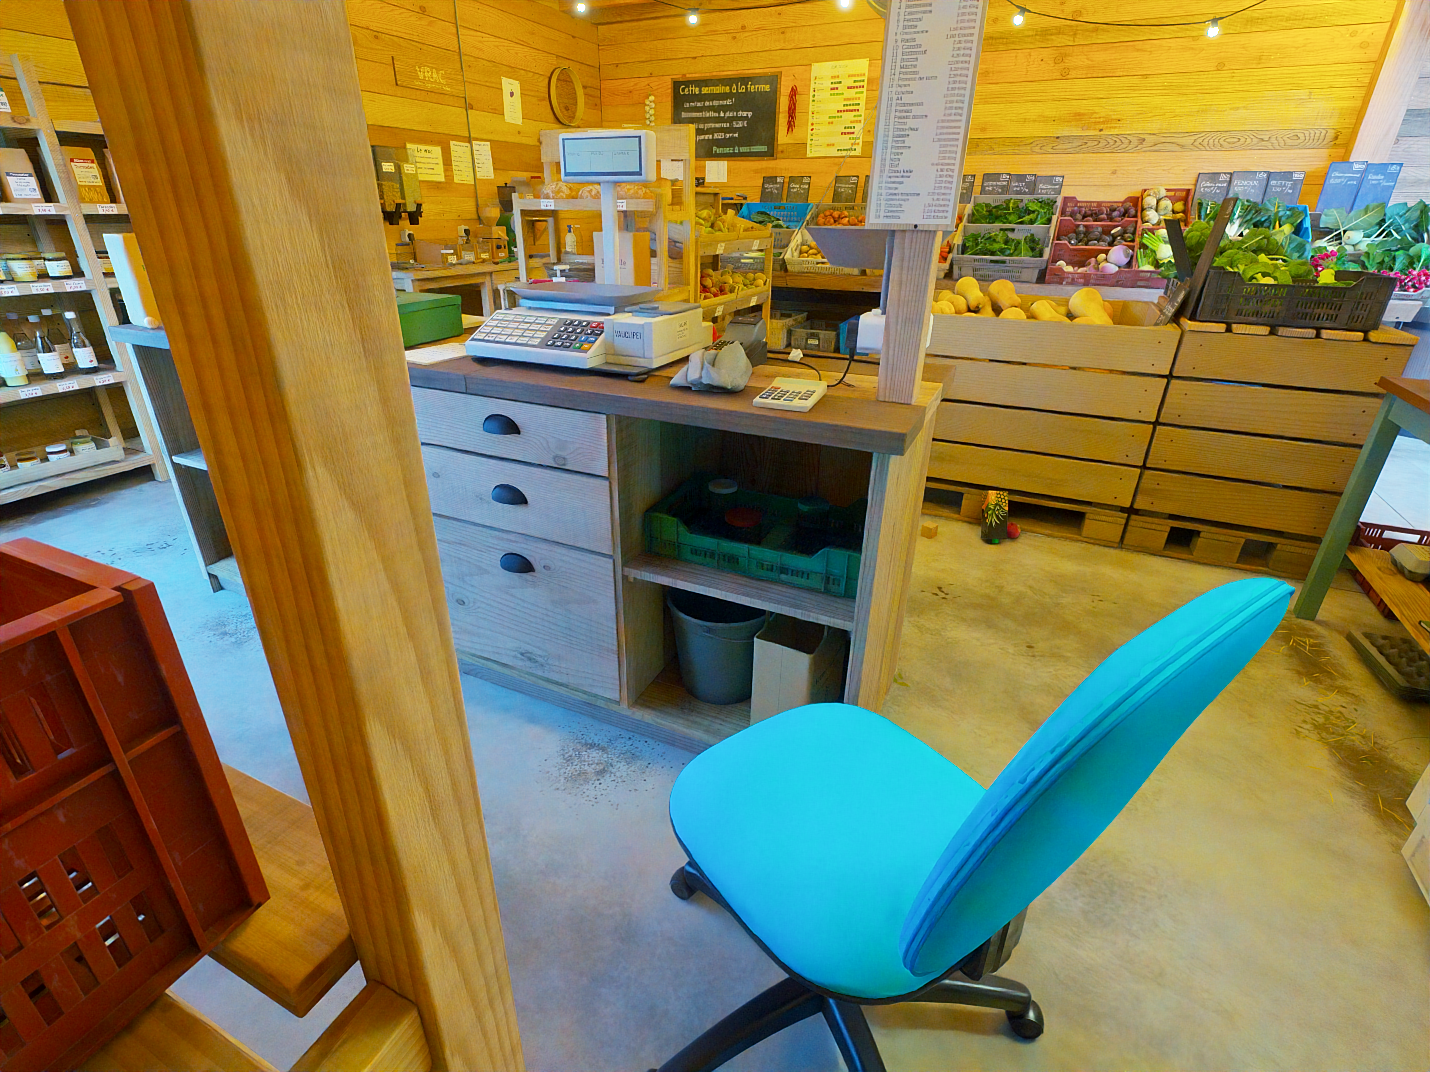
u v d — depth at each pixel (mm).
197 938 282
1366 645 2086
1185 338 2447
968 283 3367
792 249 5358
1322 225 4368
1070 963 1252
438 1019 298
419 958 280
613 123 6455
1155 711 486
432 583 245
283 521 203
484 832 302
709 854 938
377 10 4298
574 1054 1109
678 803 1021
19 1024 235
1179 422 2549
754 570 1501
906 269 1211
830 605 1410
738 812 968
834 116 5641
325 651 220
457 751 275
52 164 2801
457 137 5034
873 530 1248
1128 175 4974
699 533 1529
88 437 3172
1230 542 2625
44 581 256
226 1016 1156
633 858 1445
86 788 241
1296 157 4564
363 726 230
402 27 4472
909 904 845
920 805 973
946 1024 1156
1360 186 4373
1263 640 602
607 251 1745
